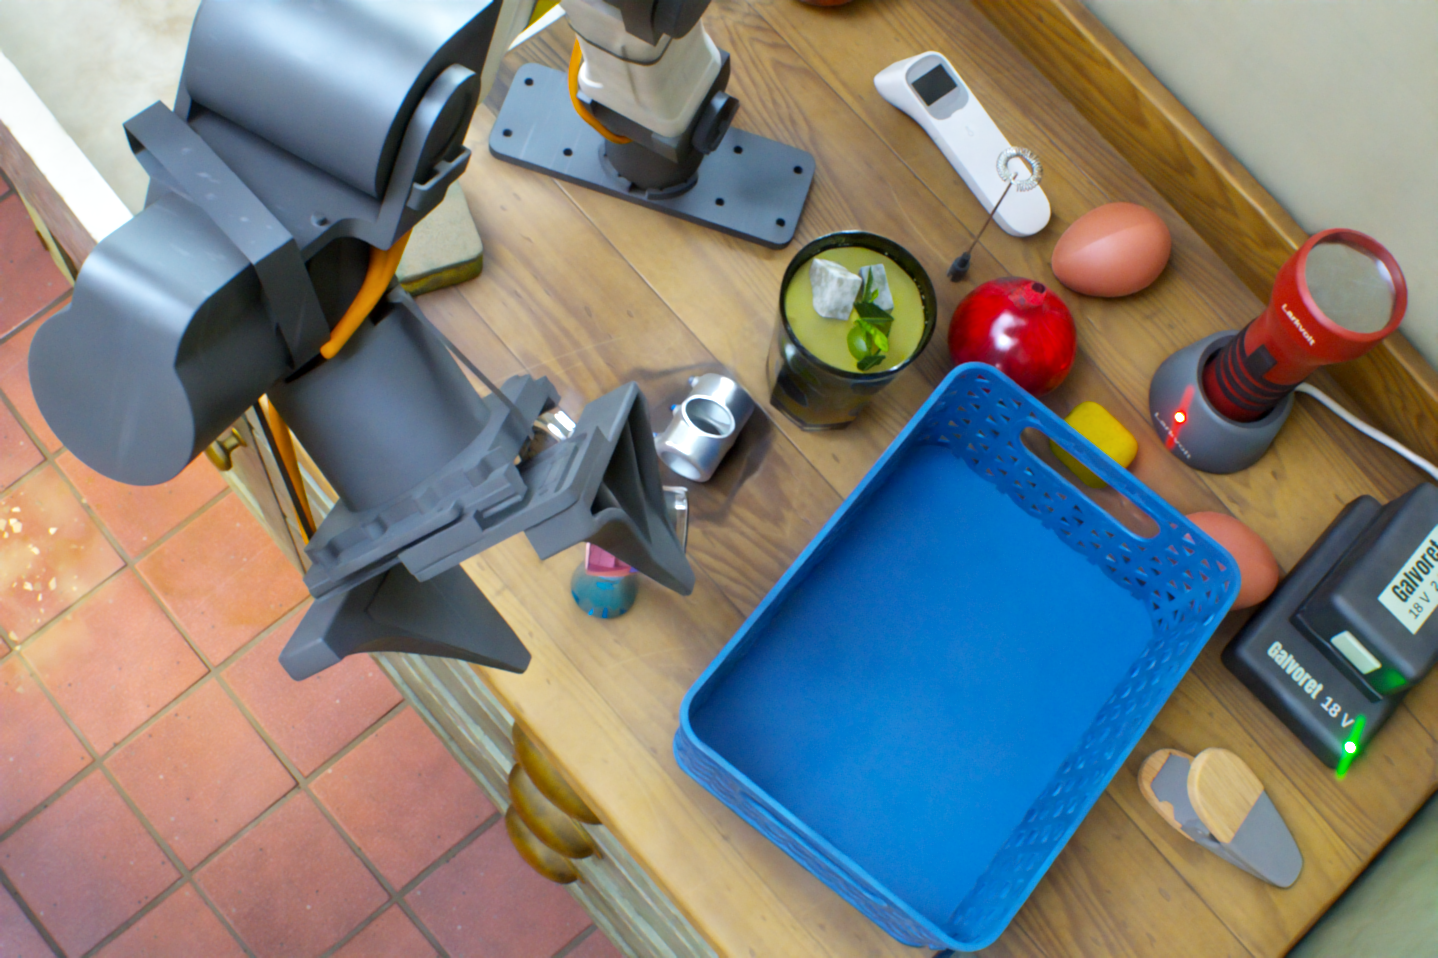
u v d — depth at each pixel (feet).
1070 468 3.447
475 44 1.640
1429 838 3.211
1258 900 3.250
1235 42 3.296
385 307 1.763
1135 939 3.194
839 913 3.137
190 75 1.573
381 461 1.756
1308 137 3.304
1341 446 3.586
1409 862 3.183
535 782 3.461
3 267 6.377
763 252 3.538
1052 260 3.530
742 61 3.676
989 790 3.228
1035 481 3.303
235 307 1.551
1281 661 3.306
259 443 4.339
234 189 1.554
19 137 3.438
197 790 5.877
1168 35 3.442
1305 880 3.275
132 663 5.984
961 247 3.606
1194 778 3.111
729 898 3.119
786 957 3.099
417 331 1.774
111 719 5.912
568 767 3.160
